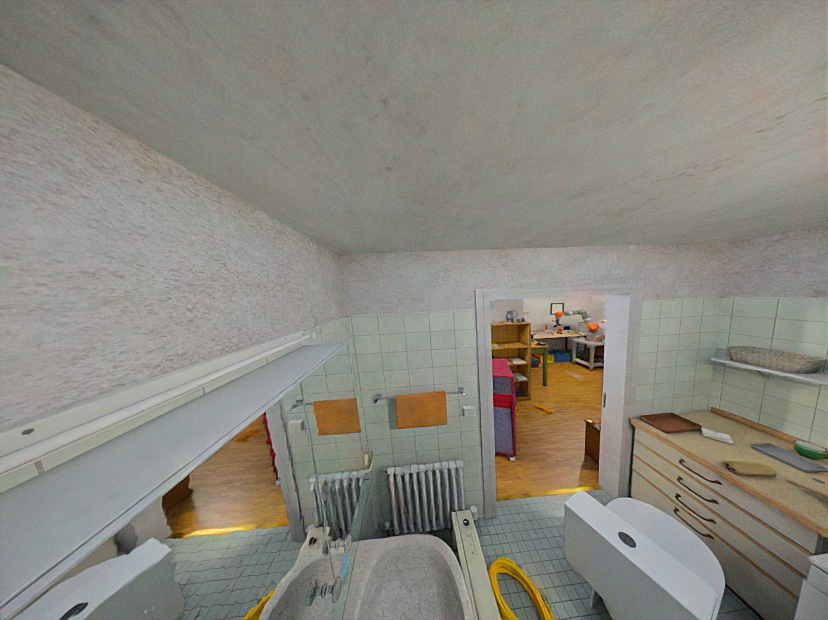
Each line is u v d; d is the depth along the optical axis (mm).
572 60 204
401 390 1205
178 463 192
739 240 1188
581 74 218
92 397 219
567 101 249
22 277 187
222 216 401
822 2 169
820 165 420
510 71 212
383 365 1177
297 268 657
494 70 210
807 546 751
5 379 175
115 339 242
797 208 680
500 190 465
